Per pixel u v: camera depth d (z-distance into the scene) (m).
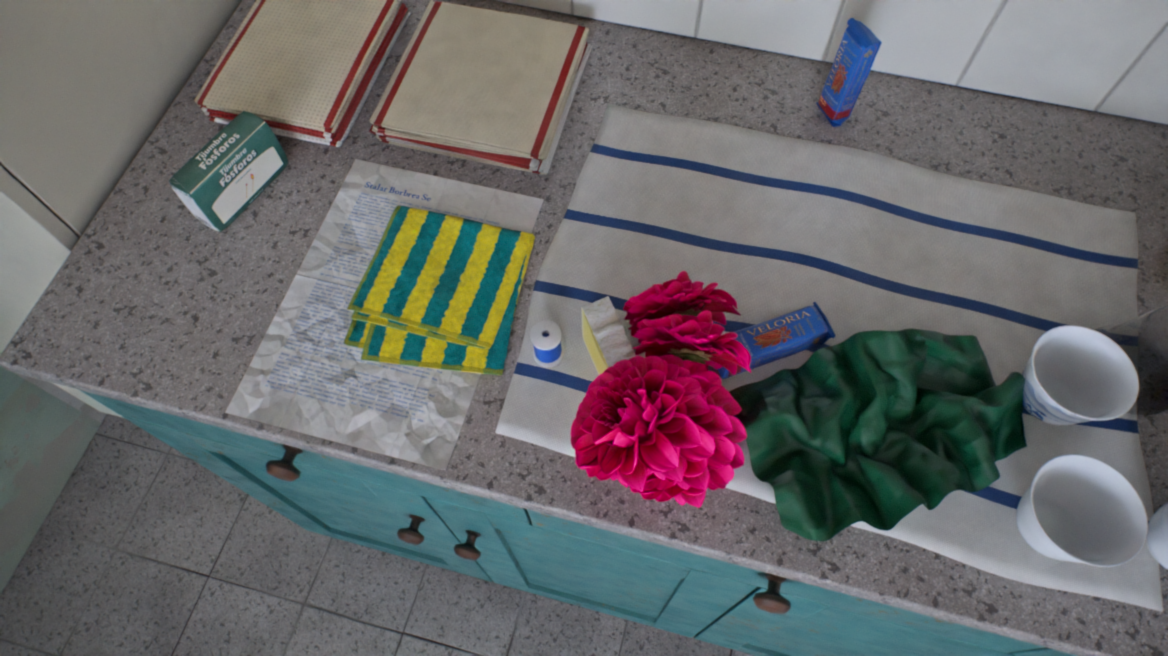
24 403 1.418
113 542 1.510
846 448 0.656
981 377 0.666
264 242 0.765
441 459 0.661
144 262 0.755
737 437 0.614
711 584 0.833
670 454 0.524
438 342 0.708
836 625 0.901
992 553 0.623
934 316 0.724
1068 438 0.668
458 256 0.747
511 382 0.693
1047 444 0.666
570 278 0.744
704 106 0.847
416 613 1.448
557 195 0.791
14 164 0.689
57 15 0.697
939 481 0.611
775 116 0.840
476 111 0.798
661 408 0.538
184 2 0.847
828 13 0.818
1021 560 0.620
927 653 0.907
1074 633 0.596
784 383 0.674
